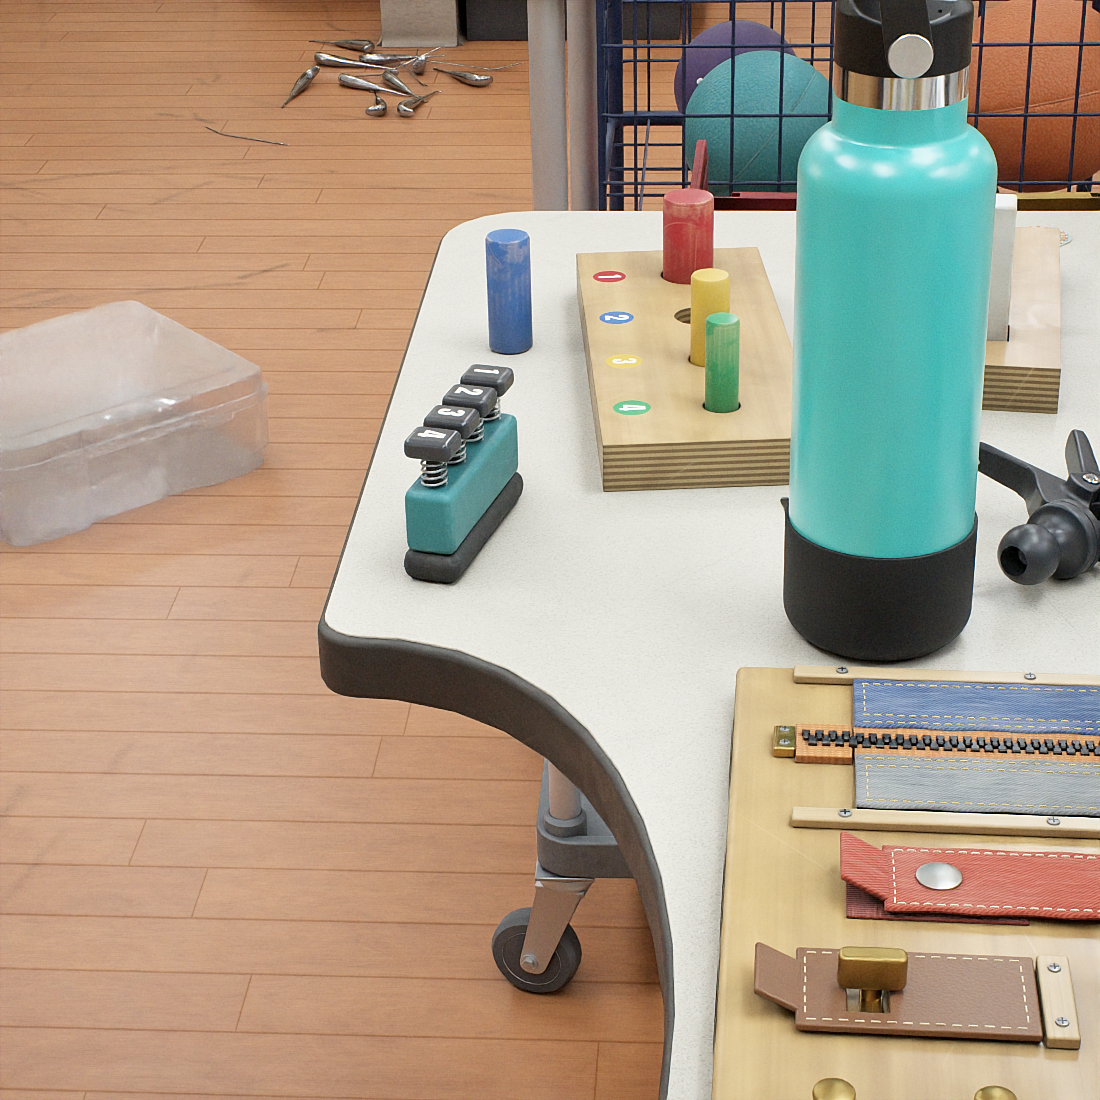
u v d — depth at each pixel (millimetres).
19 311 3325
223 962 1967
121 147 4005
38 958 1978
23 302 3356
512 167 3857
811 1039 689
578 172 1997
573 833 1828
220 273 3444
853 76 819
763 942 732
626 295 1205
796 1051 685
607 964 1952
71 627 2493
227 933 2003
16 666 2421
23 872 2091
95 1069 1848
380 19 4732
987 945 728
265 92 4283
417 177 3822
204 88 4315
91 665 2419
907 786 801
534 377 1173
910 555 884
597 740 866
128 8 4859
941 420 861
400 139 4009
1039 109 2462
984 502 1035
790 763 823
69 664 2422
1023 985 703
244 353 3166
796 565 909
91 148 4003
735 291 1207
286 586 2564
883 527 878
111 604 2537
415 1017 1896
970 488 889
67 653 2443
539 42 1539
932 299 836
